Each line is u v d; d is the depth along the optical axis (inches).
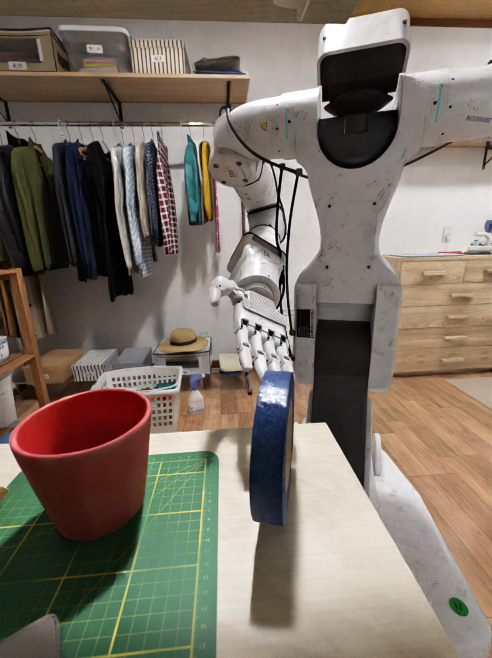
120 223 67.02
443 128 18.53
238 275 20.22
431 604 22.17
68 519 9.62
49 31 65.09
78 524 9.73
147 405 11.20
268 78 81.75
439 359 90.04
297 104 19.75
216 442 15.22
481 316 87.46
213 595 8.55
